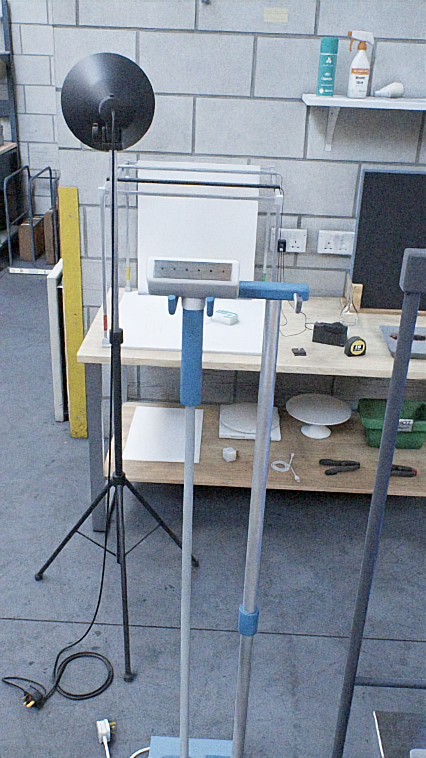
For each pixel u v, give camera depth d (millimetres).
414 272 1100
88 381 2592
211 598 2565
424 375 2498
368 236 2893
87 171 2990
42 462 3318
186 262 958
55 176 6268
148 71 2821
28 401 3848
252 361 2516
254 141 2918
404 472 2854
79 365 3359
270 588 2623
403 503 3134
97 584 2607
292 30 2742
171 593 2580
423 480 2846
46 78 5931
